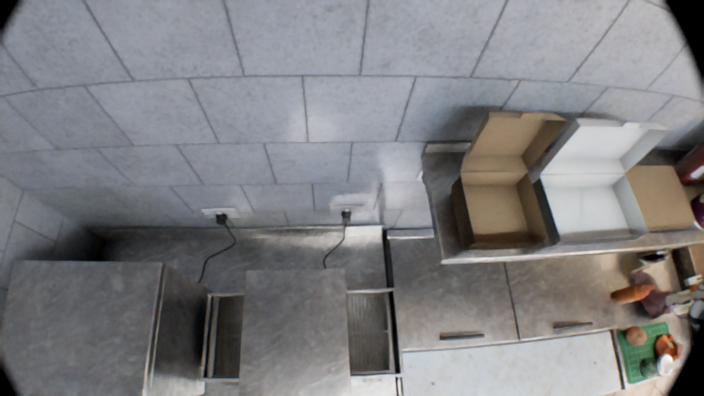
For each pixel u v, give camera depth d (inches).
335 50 20.82
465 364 44.58
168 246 50.28
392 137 29.63
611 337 47.25
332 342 34.18
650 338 46.02
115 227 47.14
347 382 32.55
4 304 30.92
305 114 26.42
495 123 23.34
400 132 28.98
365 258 50.72
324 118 26.89
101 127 26.29
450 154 31.29
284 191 38.56
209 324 41.19
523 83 23.78
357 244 51.65
